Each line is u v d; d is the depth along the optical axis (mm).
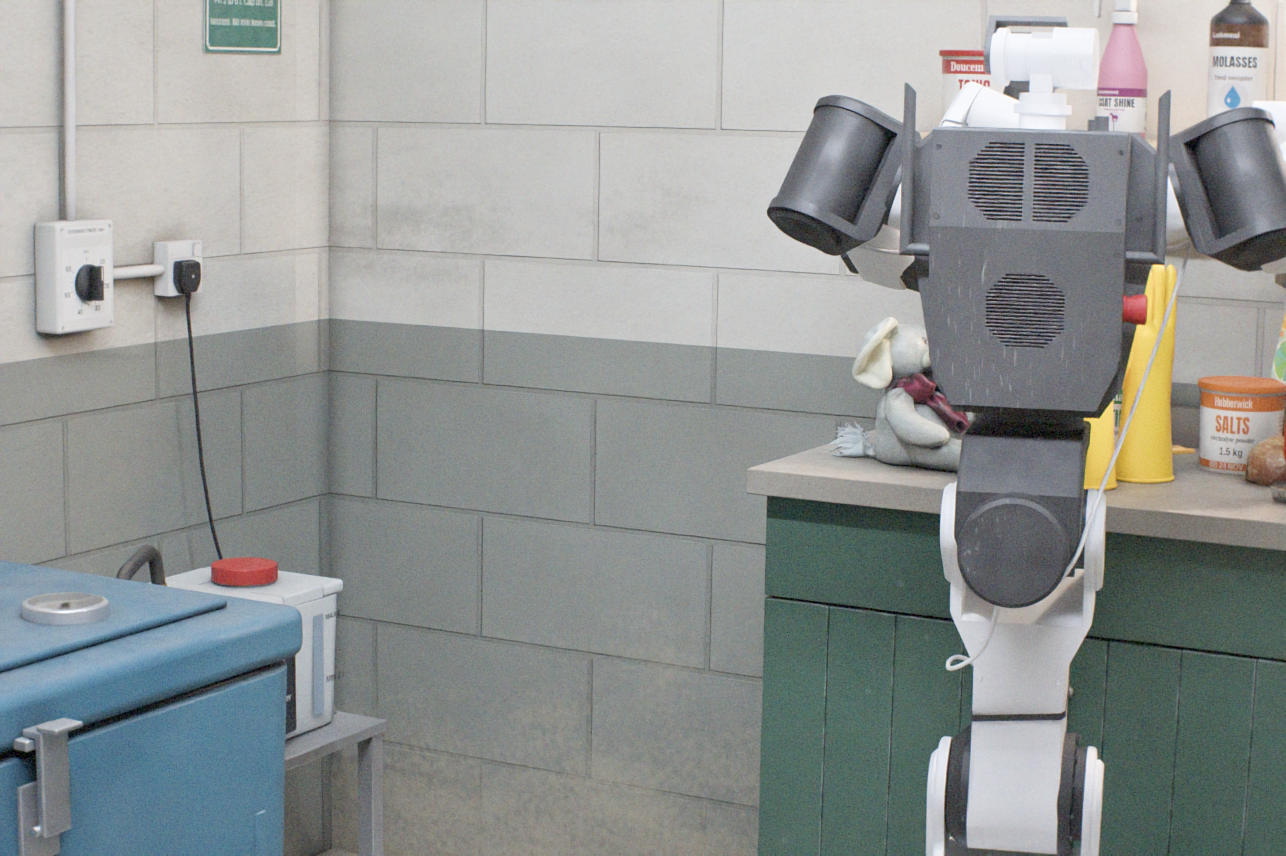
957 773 2649
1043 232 2321
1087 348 2354
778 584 3239
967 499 2399
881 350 3222
